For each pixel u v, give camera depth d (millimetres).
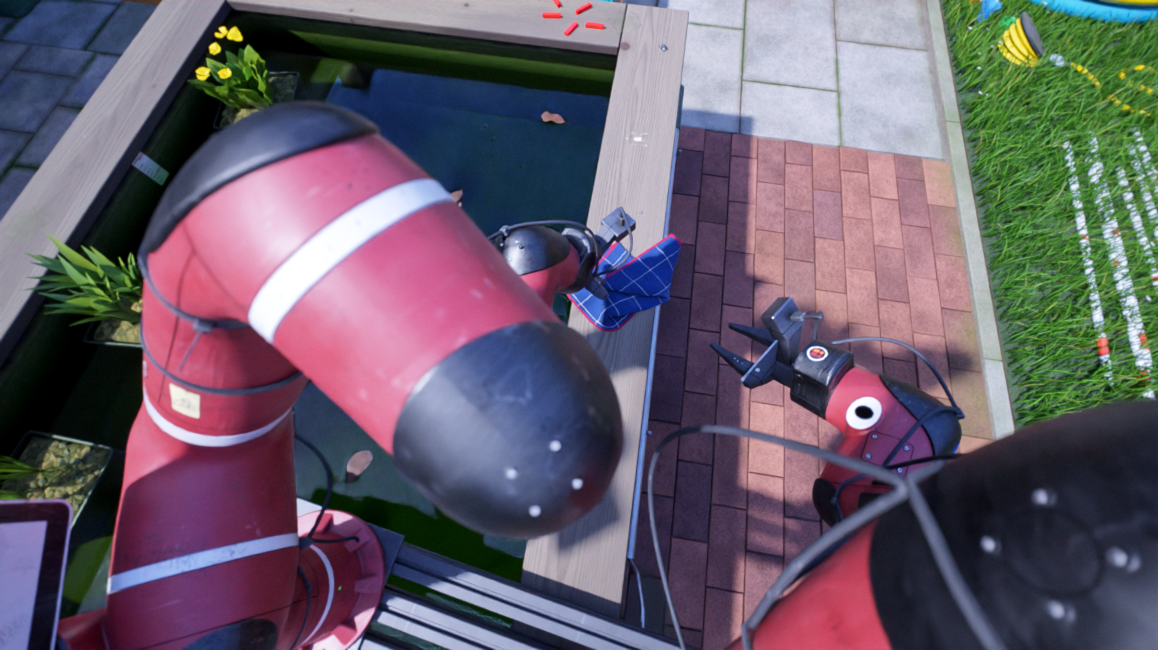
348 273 167
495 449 175
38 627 327
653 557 1245
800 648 203
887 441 502
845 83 1878
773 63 1917
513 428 176
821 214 1647
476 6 1224
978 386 1421
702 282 1546
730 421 1378
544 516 186
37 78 1866
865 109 1828
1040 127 1687
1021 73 1802
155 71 1134
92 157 1037
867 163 1741
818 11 2034
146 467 389
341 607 640
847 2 2055
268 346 268
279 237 164
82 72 1879
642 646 672
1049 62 1874
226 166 164
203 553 375
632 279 913
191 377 272
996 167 1693
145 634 351
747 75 1892
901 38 1974
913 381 1426
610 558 748
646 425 958
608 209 993
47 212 984
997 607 130
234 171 163
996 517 138
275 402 337
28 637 320
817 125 1797
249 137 165
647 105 1101
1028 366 1444
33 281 924
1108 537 114
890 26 2001
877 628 167
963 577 140
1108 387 1412
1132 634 107
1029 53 1847
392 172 186
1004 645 127
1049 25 2006
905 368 1441
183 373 268
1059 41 1957
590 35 1187
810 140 1769
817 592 207
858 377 565
